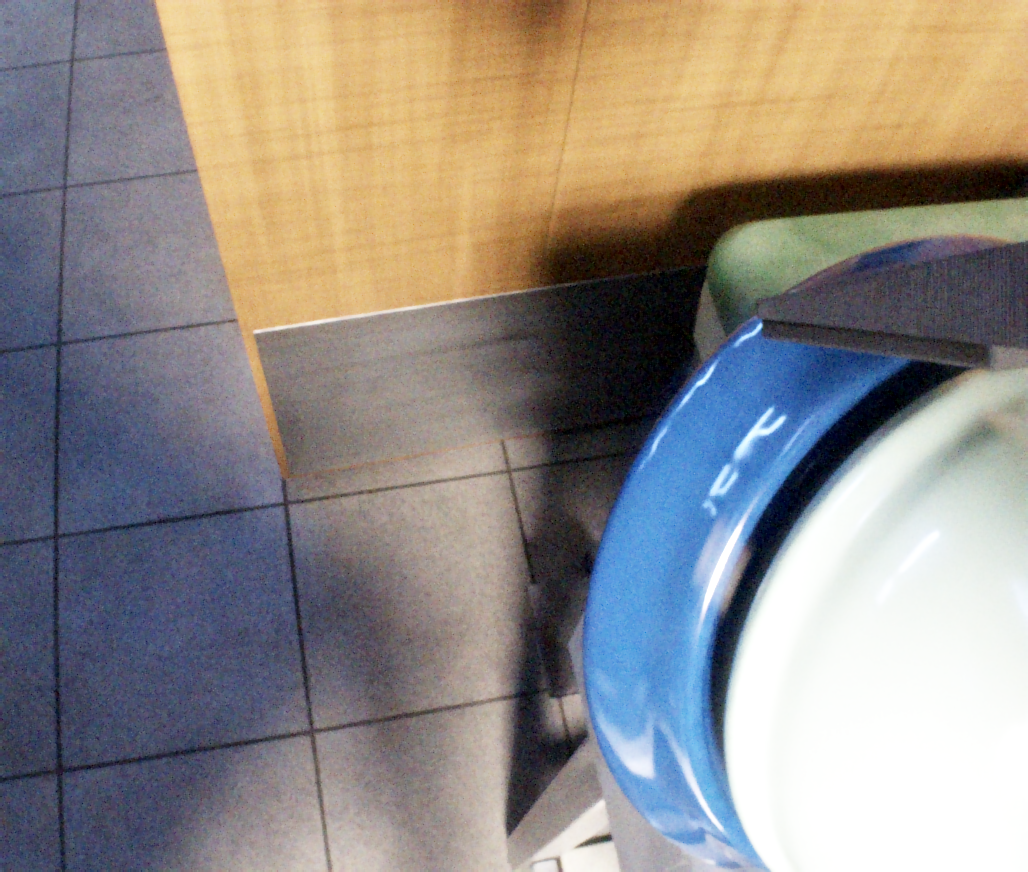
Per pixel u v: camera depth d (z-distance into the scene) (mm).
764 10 774
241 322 978
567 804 652
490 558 1284
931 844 77
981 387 86
